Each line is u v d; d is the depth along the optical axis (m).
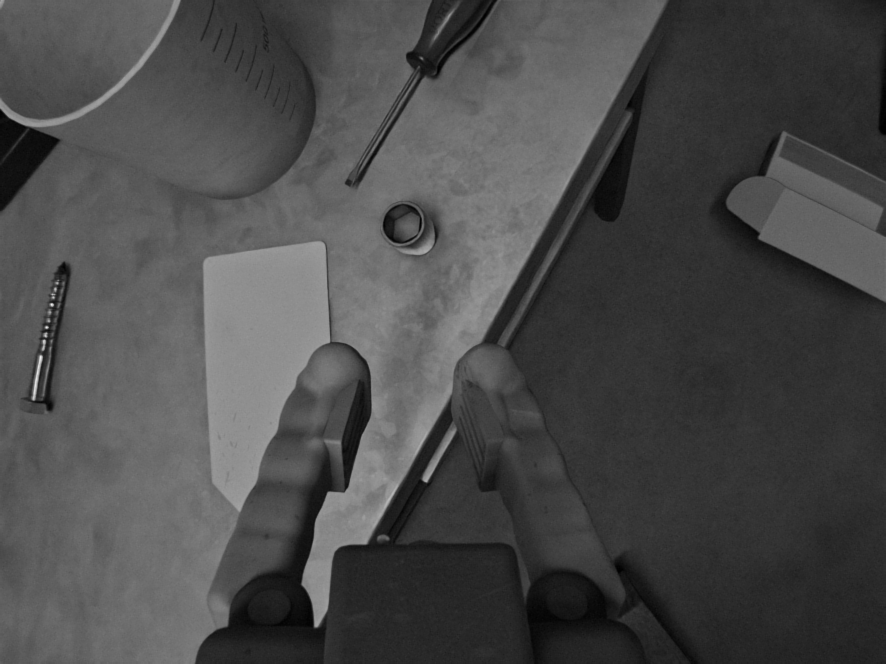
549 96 0.314
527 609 0.132
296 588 0.135
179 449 0.349
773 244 0.869
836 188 1.038
